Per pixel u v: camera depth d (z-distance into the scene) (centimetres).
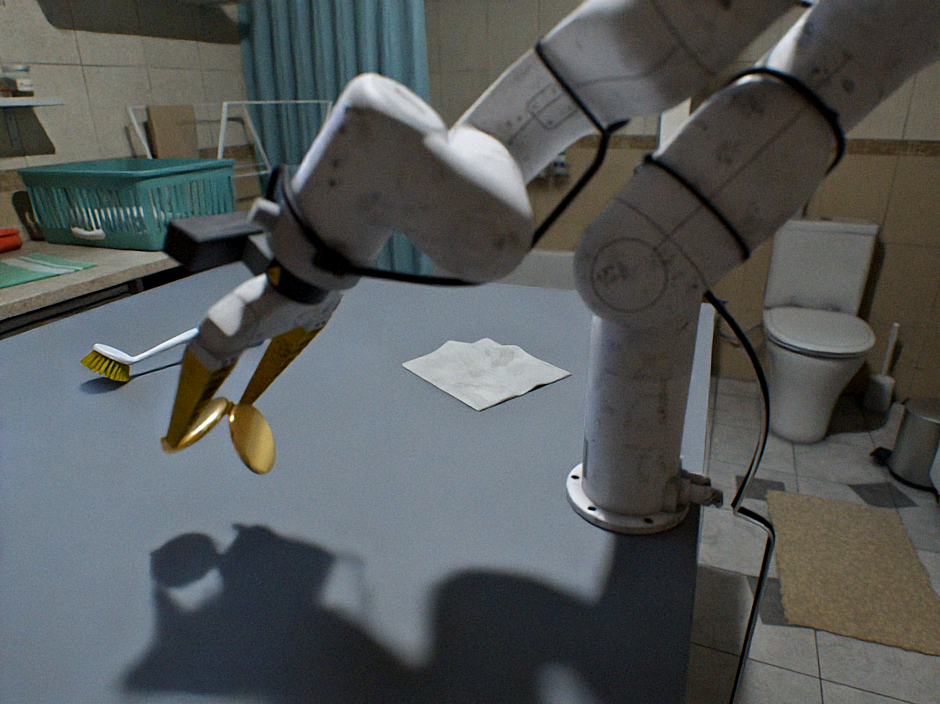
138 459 70.9
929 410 196.5
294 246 39.9
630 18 32.3
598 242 43.3
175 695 41.8
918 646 142.9
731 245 39.7
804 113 35.9
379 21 214.5
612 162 275.5
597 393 56.1
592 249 43.6
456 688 42.2
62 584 51.9
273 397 85.7
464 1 275.6
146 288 213.2
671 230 40.4
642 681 42.4
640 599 49.5
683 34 31.9
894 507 193.8
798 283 246.1
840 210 245.9
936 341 248.4
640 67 33.3
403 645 45.7
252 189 262.0
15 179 172.6
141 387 89.5
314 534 58.0
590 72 38.2
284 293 43.2
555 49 39.1
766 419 56.0
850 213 244.8
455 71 289.0
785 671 138.5
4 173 169.6
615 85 37.2
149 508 62.0
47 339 109.5
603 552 54.9
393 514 60.7
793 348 211.6
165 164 188.1
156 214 167.9
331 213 38.3
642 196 40.9
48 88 177.3
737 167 37.4
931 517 188.4
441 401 83.7
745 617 153.9
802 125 35.8
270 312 42.0
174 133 211.1
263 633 46.9
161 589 51.3
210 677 43.2
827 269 239.8
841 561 171.0
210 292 135.8
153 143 206.4
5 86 166.3
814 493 202.3
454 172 36.5
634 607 48.8
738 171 37.5
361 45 217.9
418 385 88.6
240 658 44.7
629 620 47.5
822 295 244.1
